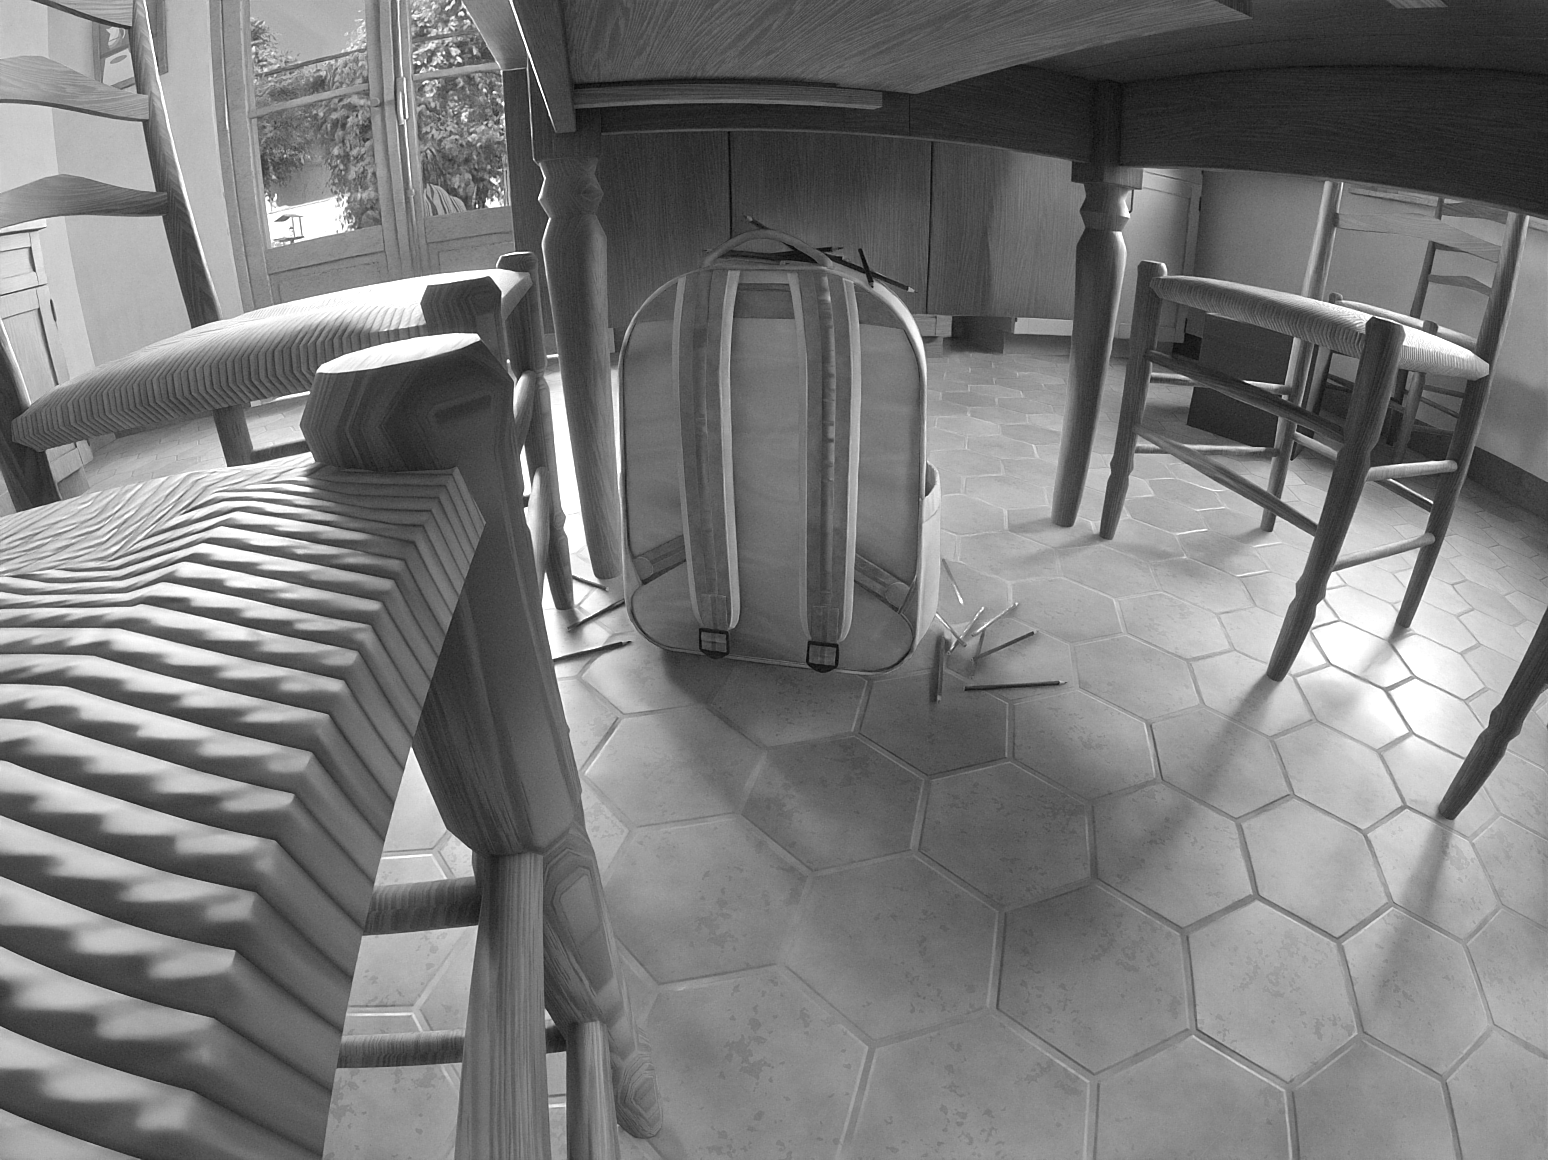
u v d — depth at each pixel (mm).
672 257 939
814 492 654
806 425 624
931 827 579
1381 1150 245
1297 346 909
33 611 61
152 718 53
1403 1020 322
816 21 380
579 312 784
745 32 409
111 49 1422
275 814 51
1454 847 445
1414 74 333
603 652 829
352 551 91
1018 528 1103
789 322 601
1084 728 676
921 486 648
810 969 464
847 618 726
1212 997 394
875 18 366
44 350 1306
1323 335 571
